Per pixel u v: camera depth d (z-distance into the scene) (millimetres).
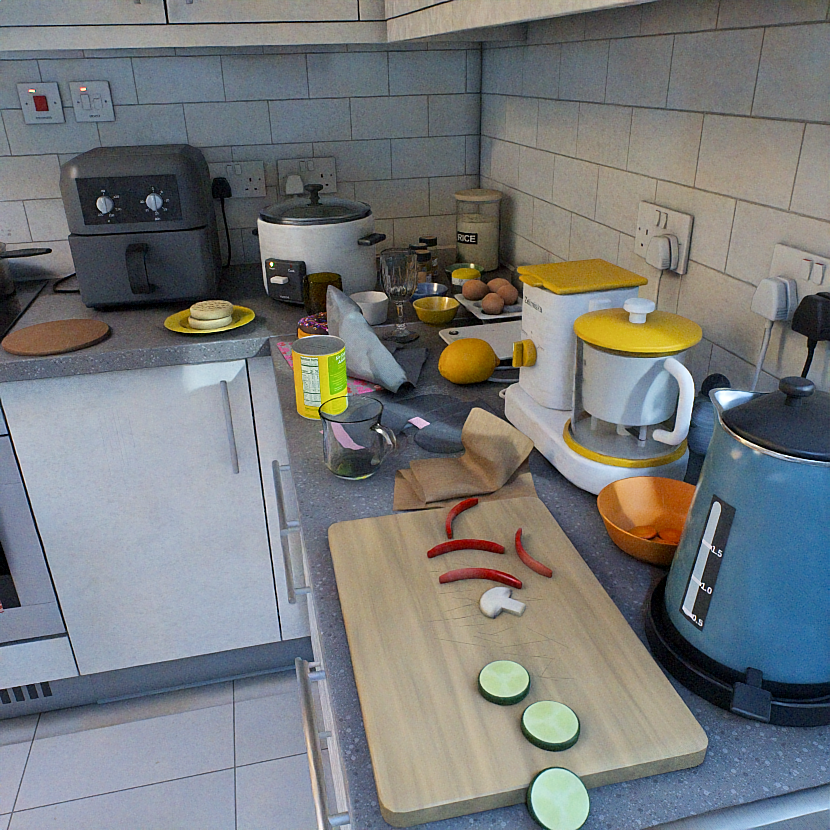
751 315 964
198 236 1511
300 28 1460
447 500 853
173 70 1709
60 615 1573
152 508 1515
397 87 1832
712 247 1027
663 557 705
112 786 1565
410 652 611
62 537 1497
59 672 1632
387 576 703
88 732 1694
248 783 1563
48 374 1334
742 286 974
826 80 798
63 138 1718
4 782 1580
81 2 1360
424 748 525
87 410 1398
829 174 810
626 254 1261
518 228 1738
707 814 490
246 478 1534
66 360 1331
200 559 1591
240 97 1764
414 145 1900
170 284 1542
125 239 1489
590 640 619
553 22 1430
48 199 1764
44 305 1621
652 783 516
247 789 1550
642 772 516
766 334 905
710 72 987
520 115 1645
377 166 1901
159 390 1413
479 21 948
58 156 1731
